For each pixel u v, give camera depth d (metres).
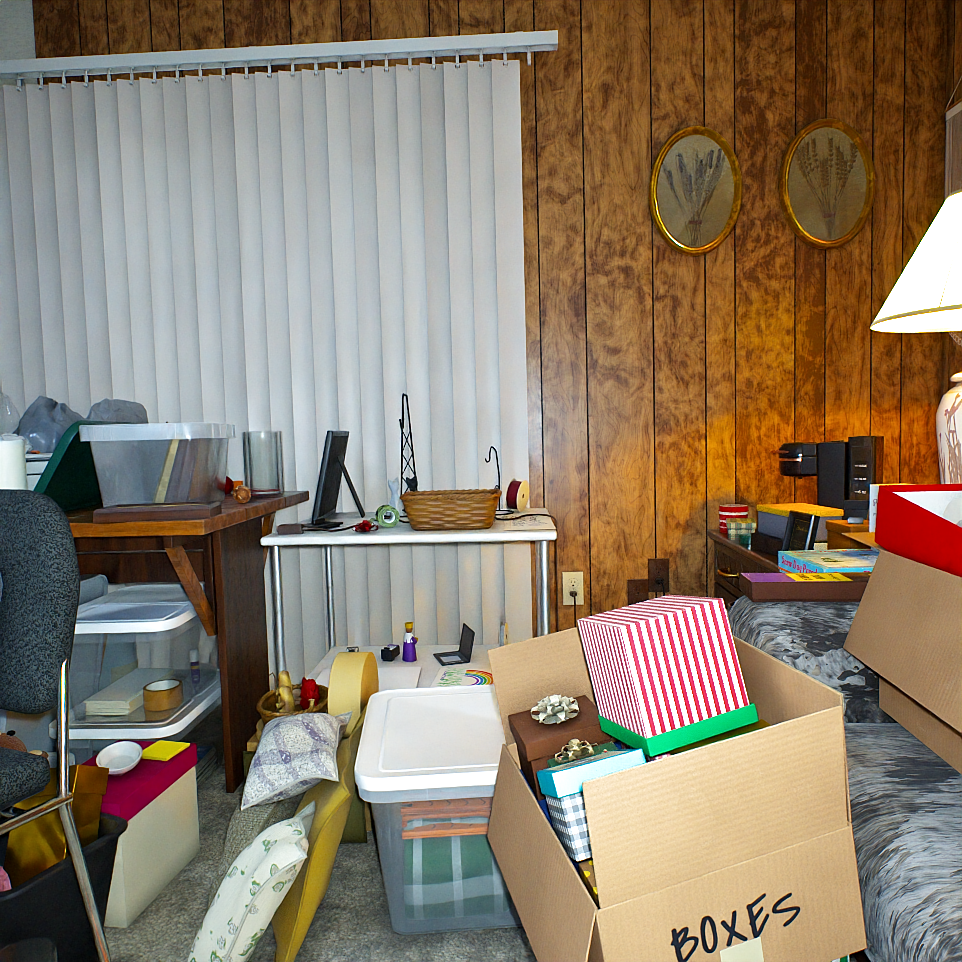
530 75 2.431
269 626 2.508
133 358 2.454
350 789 1.310
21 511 1.122
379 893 1.457
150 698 1.799
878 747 1.096
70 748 1.935
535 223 2.464
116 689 1.853
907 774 1.011
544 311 2.483
